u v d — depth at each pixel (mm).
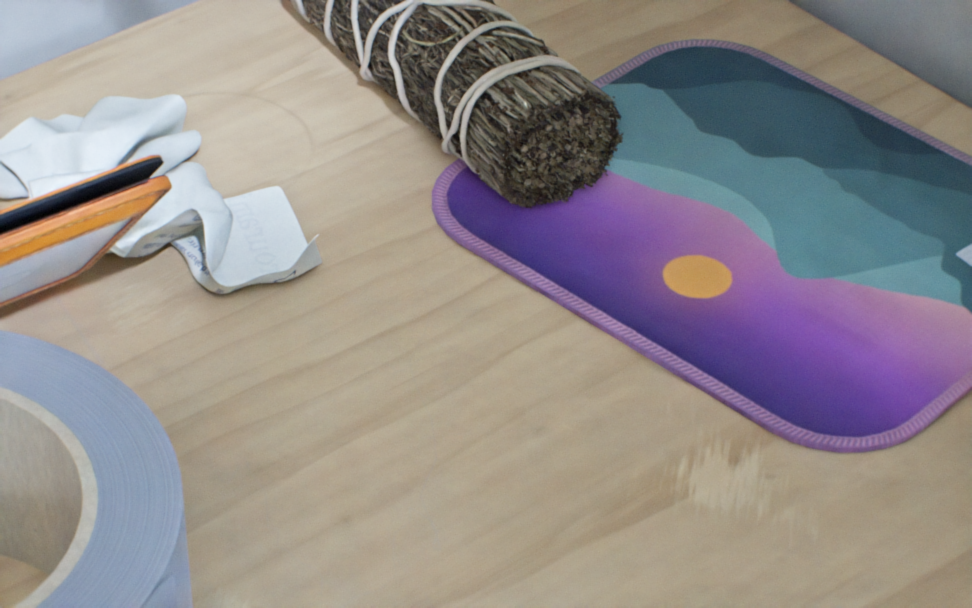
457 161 625
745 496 531
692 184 620
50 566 503
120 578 439
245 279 584
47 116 641
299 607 500
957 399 556
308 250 573
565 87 599
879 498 531
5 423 481
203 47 670
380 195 616
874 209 614
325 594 503
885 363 565
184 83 655
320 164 626
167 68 661
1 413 480
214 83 655
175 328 571
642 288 585
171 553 444
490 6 629
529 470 535
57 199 506
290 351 566
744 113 647
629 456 540
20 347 490
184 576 459
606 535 520
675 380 561
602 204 612
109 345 566
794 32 685
